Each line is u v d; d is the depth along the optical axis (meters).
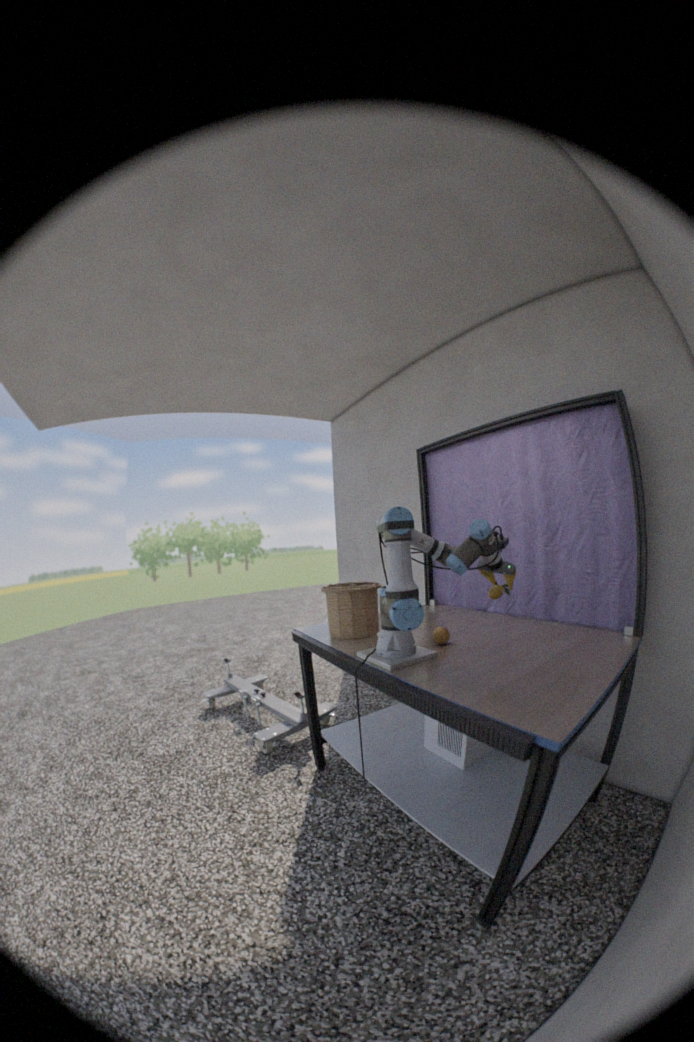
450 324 1.366
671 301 0.347
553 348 1.039
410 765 1.287
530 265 0.725
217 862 0.898
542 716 0.546
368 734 1.580
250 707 2.417
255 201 0.387
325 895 0.798
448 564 0.866
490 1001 0.288
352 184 0.367
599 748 1.184
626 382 0.811
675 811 0.639
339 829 1.161
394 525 0.786
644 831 0.724
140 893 0.615
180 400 1.928
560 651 0.901
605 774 0.988
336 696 2.615
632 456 0.816
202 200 0.294
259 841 1.058
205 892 0.728
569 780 0.982
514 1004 0.250
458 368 1.569
